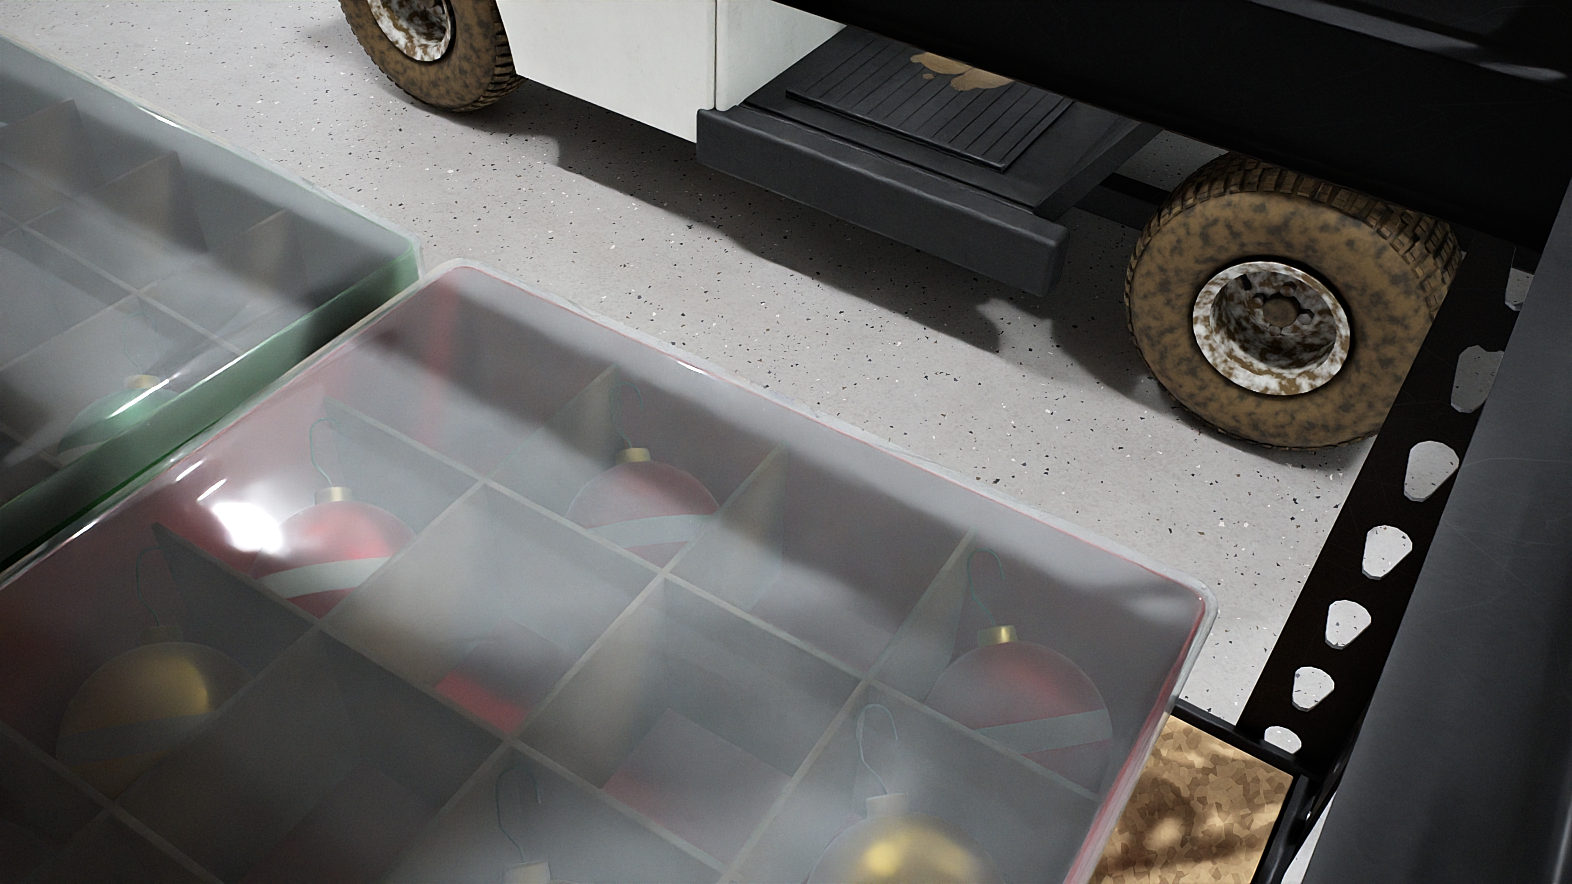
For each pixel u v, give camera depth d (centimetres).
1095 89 39.1
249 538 51.2
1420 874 15.7
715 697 48.4
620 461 52.7
